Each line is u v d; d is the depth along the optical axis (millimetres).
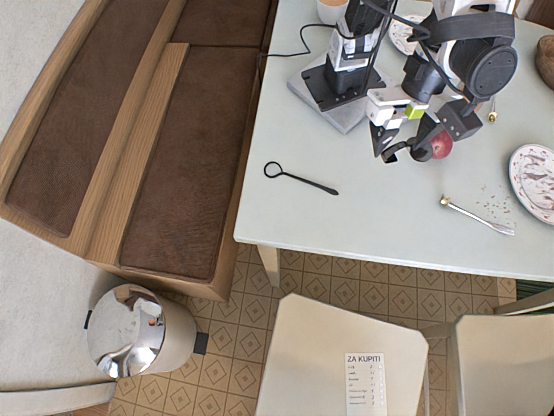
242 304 1300
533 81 731
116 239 968
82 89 811
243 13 1372
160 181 1046
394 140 690
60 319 886
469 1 266
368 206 632
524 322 758
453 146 671
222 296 1181
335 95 723
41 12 691
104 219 1001
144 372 923
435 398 1086
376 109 372
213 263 918
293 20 884
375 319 811
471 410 691
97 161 921
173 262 933
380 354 772
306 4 911
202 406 1153
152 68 1244
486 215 600
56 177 759
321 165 680
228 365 1208
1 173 600
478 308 1200
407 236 599
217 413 1139
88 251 959
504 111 699
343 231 615
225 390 1171
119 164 1084
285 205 649
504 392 695
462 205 614
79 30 772
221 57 1263
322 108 711
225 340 1247
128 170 1070
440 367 1129
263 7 1383
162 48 1303
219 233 956
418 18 828
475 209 608
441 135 610
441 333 874
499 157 650
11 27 614
